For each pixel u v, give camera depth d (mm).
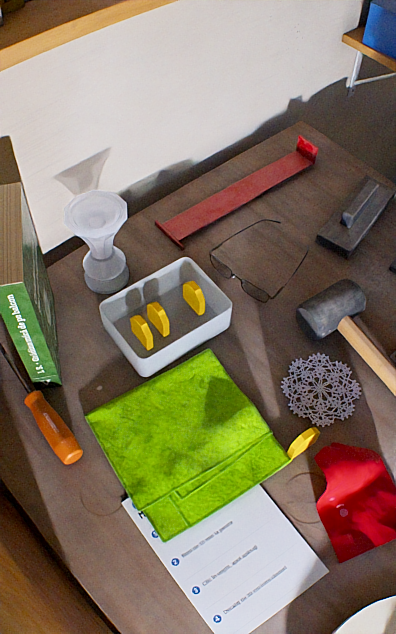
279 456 704
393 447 722
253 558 638
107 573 623
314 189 977
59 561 1319
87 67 699
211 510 664
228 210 926
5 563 544
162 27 736
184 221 909
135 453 700
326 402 753
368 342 766
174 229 899
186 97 868
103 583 616
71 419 728
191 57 814
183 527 654
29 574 660
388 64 994
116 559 633
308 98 1108
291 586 621
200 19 771
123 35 701
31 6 432
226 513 667
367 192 908
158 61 776
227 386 751
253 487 684
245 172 993
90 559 631
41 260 743
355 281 869
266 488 688
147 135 867
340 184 988
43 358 688
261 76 958
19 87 648
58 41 421
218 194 946
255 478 688
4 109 655
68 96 711
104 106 766
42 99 685
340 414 744
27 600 496
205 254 886
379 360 753
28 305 598
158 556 636
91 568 625
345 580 627
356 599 614
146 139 872
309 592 619
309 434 680
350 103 1239
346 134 1326
